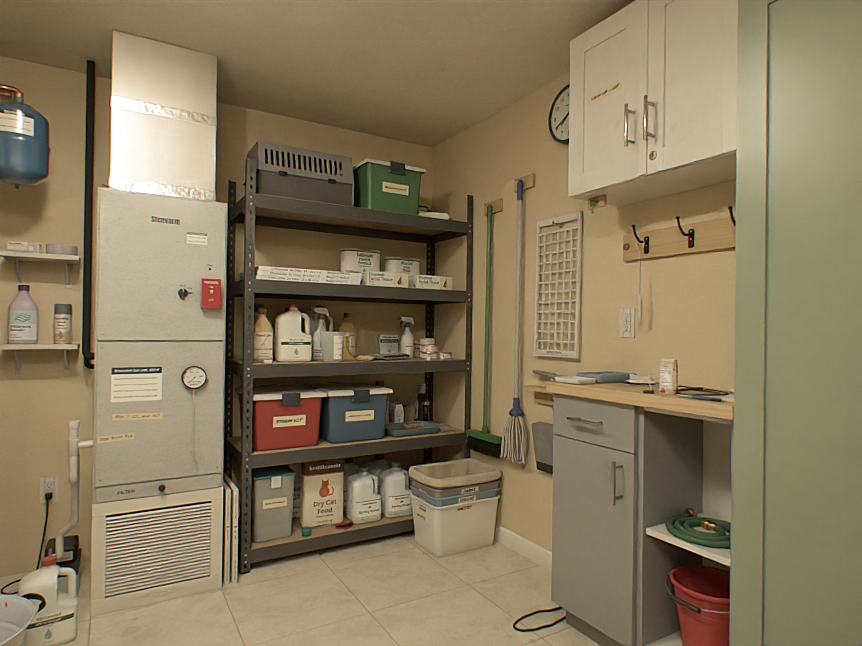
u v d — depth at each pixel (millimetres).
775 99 1242
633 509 1672
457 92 2614
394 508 2820
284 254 2939
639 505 1676
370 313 3200
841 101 1129
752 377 1270
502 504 2759
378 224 3026
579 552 1859
